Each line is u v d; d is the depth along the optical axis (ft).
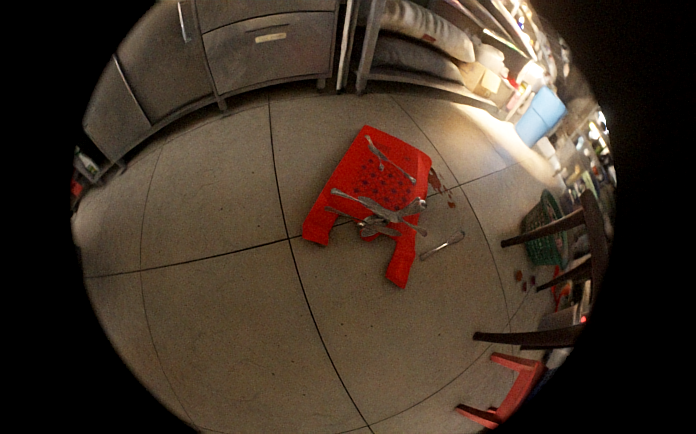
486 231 1.531
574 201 1.774
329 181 1.501
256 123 1.835
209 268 1.052
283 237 1.279
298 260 1.216
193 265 1.025
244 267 1.121
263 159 1.591
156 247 0.975
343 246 1.309
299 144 1.728
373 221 1.331
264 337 0.897
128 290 0.601
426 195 1.575
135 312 0.529
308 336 0.958
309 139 1.776
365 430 0.476
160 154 1.473
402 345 0.970
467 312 1.104
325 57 1.674
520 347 0.767
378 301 1.138
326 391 0.726
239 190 1.406
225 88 1.498
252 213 1.329
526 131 3.035
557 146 6.744
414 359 0.903
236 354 0.766
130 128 0.897
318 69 1.813
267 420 0.441
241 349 0.801
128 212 0.996
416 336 1.009
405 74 2.259
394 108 2.307
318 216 1.355
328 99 2.203
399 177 1.612
